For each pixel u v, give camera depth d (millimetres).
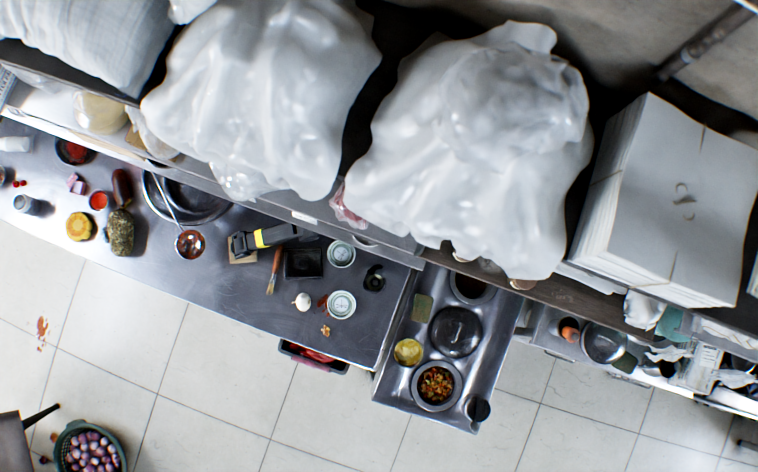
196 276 1974
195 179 1615
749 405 2141
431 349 2064
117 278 2776
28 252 2752
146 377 2736
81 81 965
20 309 2717
